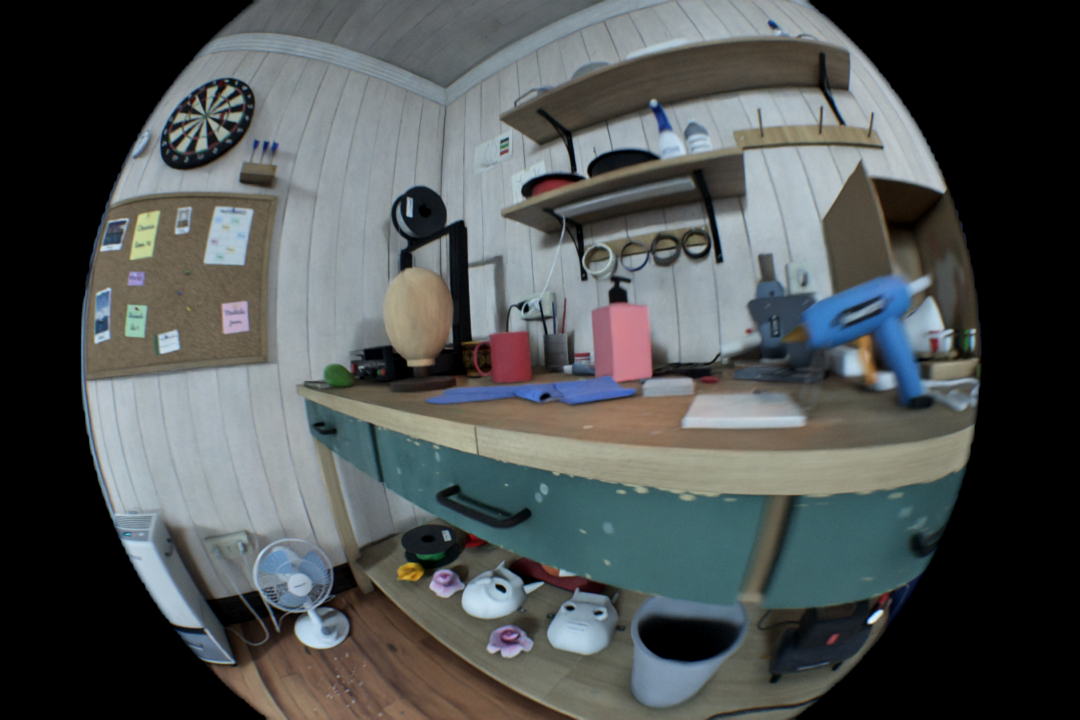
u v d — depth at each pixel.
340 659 0.483
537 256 1.024
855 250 0.341
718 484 0.166
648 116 0.736
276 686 0.244
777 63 0.366
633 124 0.770
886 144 0.270
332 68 0.761
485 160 1.138
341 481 0.928
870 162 0.343
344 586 0.825
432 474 0.368
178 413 0.483
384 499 1.057
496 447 0.279
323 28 0.551
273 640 0.436
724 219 0.664
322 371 0.912
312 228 0.862
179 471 0.451
